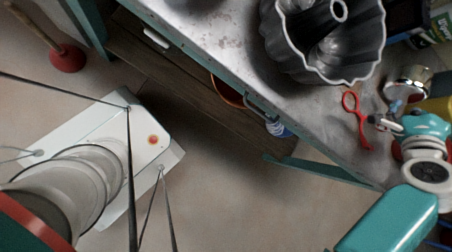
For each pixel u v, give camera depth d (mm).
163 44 630
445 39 526
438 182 282
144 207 981
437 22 503
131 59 812
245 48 360
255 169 1247
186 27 317
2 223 82
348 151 455
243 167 1214
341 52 428
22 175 303
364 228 291
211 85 946
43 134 840
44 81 852
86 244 879
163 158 903
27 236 86
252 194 1228
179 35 322
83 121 790
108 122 731
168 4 308
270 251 1257
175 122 1064
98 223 801
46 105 850
